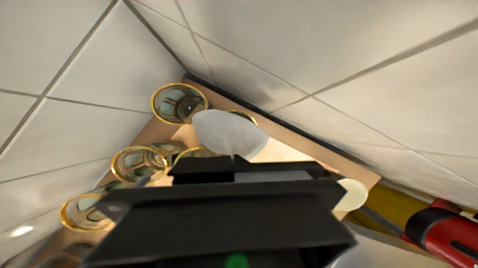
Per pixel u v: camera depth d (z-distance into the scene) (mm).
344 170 303
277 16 65
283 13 62
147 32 148
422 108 78
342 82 90
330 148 353
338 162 300
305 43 73
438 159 130
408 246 339
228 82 210
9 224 177
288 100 165
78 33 106
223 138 130
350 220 666
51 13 90
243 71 145
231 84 213
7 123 109
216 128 140
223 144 124
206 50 138
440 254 268
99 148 213
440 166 144
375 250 306
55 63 107
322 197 54
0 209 153
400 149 149
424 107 77
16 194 156
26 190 163
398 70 63
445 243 260
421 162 157
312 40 69
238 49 109
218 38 107
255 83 162
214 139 129
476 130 75
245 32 86
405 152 150
